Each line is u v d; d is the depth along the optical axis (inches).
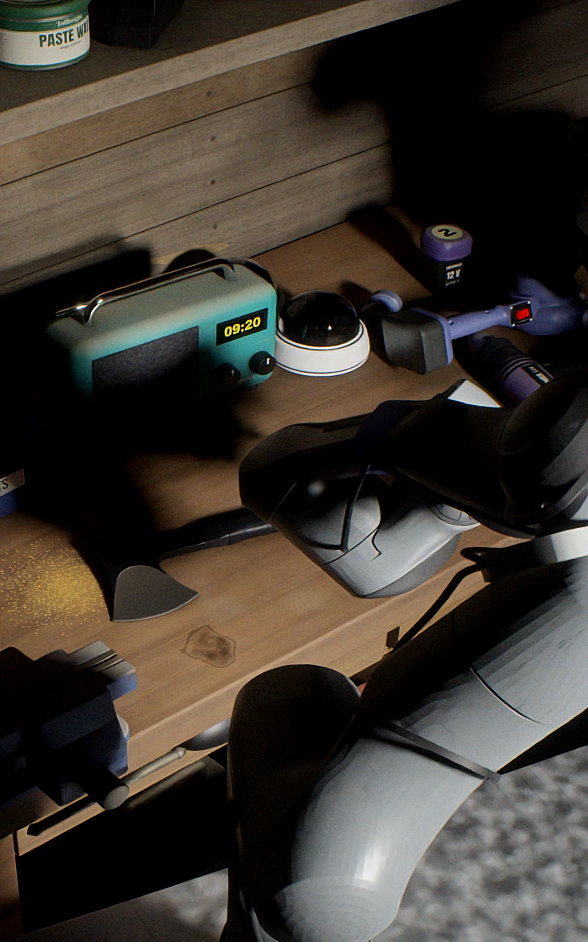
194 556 71.64
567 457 42.87
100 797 59.75
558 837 65.07
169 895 64.20
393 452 53.41
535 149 96.62
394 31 84.11
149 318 74.03
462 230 83.32
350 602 69.15
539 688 43.52
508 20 88.66
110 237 82.35
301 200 88.26
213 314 74.80
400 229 90.07
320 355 79.66
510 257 87.63
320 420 77.99
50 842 92.74
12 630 69.01
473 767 45.15
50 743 58.99
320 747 48.93
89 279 83.32
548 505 43.30
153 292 75.51
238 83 80.54
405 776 45.84
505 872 64.02
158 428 78.13
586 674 43.14
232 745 51.17
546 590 42.99
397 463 53.59
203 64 68.01
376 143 88.73
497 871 64.08
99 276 83.57
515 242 88.73
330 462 55.79
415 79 87.25
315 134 85.73
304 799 46.93
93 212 80.70
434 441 52.17
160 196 82.47
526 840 65.06
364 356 80.72
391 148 89.61
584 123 69.28
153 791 84.75
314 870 46.13
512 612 43.49
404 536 57.80
